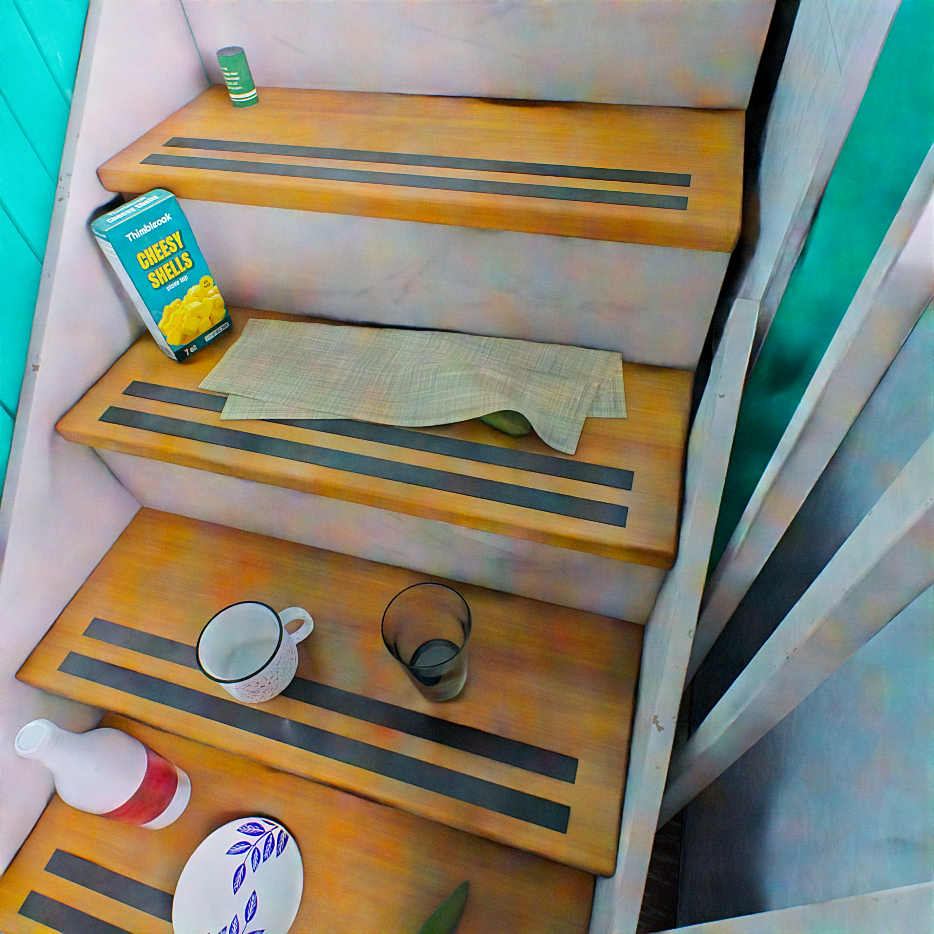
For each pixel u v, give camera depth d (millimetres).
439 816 599
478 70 736
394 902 712
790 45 611
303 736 653
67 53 667
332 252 717
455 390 655
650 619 674
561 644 700
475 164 644
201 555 807
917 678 361
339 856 744
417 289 722
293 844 729
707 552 509
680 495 592
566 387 656
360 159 669
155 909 721
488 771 621
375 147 687
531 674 681
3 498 686
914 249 289
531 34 692
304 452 656
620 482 605
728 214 553
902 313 314
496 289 690
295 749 646
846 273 467
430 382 679
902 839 346
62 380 711
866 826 386
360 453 651
